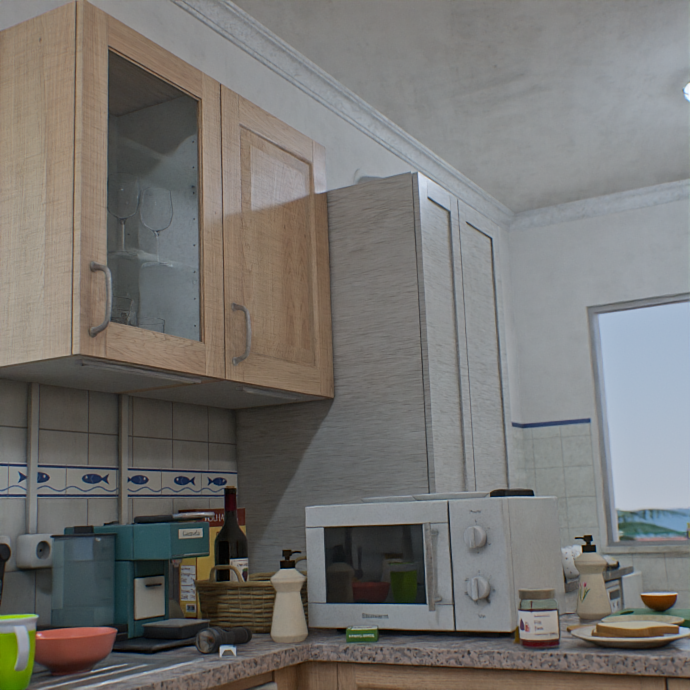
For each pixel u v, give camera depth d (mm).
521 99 3622
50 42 1909
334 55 3220
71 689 1372
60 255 1810
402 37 3117
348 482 2504
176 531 1840
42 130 1885
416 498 2015
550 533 1993
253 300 2275
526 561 1844
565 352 4826
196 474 2526
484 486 2689
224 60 2901
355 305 2568
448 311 2615
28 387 2063
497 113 3741
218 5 2840
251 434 2680
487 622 1757
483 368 2796
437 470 2403
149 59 2039
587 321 4800
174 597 2391
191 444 2524
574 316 4829
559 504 4731
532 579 1862
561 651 1572
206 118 2196
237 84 2948
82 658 1530
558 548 2027
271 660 1684
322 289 2569
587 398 4738
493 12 2983
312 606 1945
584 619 2012
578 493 4692
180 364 2004
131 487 2304
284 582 1832
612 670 1512
